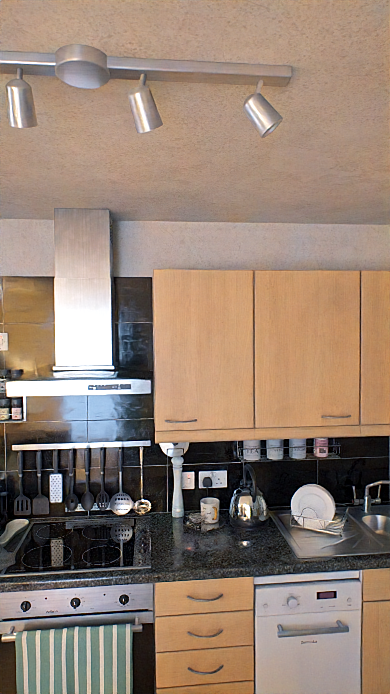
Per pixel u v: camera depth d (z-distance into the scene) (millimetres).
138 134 1313
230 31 862
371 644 1939
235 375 2109
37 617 1812
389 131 1306
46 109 1160
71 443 2350
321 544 2055
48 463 2346
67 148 1410
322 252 2465
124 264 2361
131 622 1830
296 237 2448
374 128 1286
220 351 2098
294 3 789
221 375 2103
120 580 1800
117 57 936
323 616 1916
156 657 1847
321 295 2138
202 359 2091
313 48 916
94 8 797
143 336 2373
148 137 1334
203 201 2008
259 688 1898
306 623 1909
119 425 2376
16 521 2285
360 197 1965
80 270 2104
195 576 1831
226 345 2100
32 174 1643
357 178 1715
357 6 797
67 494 2361
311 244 2458
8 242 2299
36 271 2317
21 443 2329
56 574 1813
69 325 2104
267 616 1892
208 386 2098
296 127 1276
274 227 2434
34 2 781
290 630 1853
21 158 1489
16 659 1716
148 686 1847
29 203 2018
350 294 2152
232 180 1727
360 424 2187
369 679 1943
